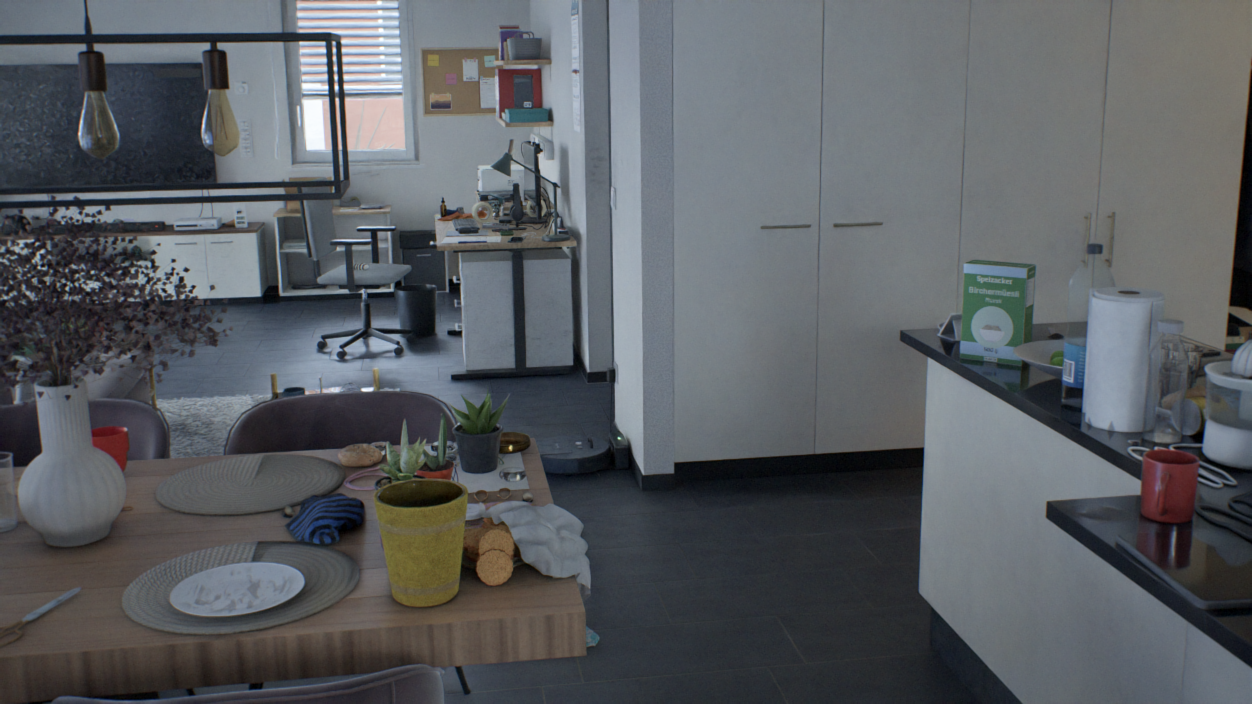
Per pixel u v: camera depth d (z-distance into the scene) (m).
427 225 9.178
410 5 8.931
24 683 1.866
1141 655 2.392
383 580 2.112
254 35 2.025
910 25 4.618
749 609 3.772
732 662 3.441
